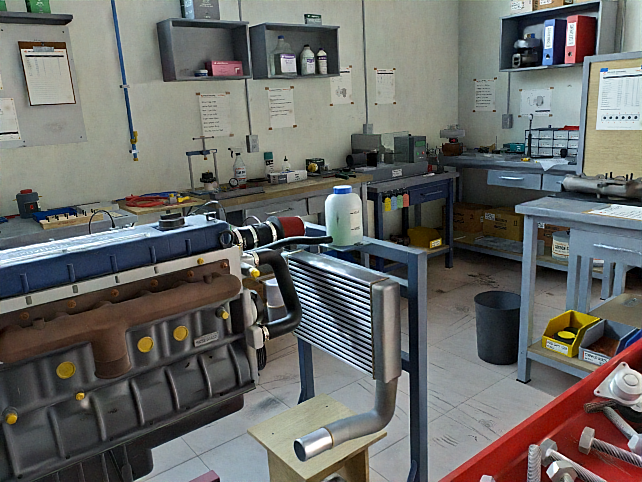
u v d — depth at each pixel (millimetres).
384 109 4417
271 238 1750
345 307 1641
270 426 1922
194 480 1963
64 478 1187
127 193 3231
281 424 1930
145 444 1296
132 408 1263
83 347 1185
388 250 1551
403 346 3063
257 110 3684
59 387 1168
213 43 3395
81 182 3059
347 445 1791
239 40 3401
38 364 1134
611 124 2527
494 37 4540
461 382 2647
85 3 2914
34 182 2910
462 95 4917
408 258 1491
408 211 4687
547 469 862
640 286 3760
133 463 1285
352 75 4147
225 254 1340
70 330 1041
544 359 2493
